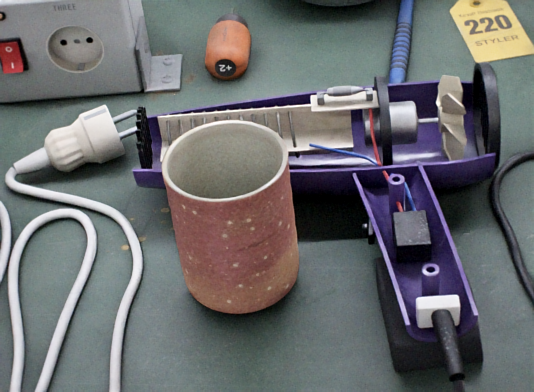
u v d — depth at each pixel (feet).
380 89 2.231
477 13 2.816
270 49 2.792
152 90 2.698
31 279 2.263
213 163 2.115
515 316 2.064
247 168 2.125
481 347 1.971
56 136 2.450
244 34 2.710
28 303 2.213
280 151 2.012
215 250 1.982
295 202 2.357
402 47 2.675
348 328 2.082
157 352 2.084
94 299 2.203
